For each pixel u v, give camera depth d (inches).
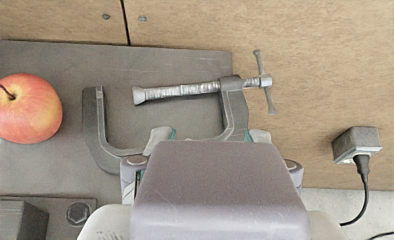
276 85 22.82
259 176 2.95
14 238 10.31
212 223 2.46
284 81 22.33
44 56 16.05
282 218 2.45
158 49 16.51
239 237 2.47
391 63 20.21
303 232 2.45
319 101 24.73
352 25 17.27
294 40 18.47
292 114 26.79
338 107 25.53
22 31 18.29
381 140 31.33
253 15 16.78
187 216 2.47
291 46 18.95
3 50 16.06
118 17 17.12
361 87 22.81
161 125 15.06
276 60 20.20
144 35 18.36
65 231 12.87
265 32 17.92
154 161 3.22
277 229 2.45
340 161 30.71
